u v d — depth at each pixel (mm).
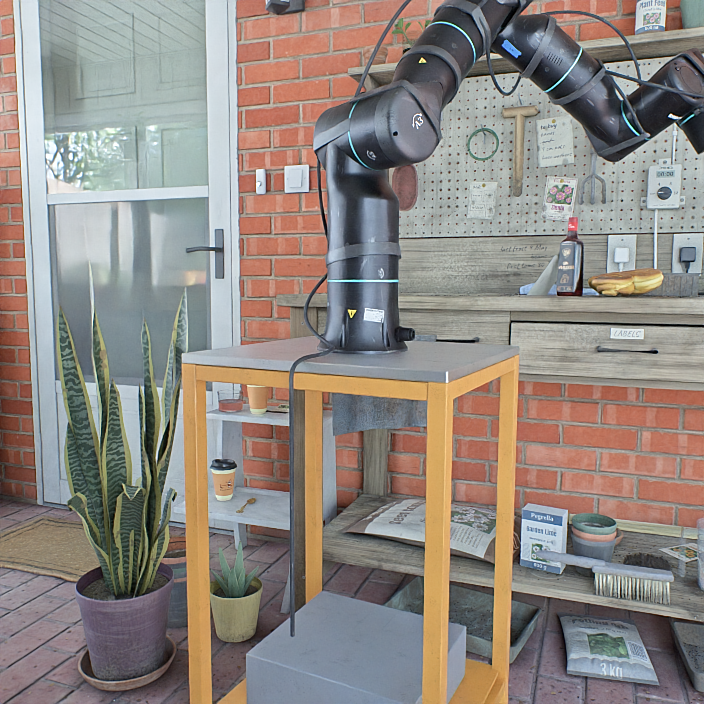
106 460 1432
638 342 1294
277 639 1220
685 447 1826
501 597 1281
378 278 1093
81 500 1448
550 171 1840
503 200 1892
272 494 2146
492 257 1909
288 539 2302
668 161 1732
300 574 1629
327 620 1290
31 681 1505
